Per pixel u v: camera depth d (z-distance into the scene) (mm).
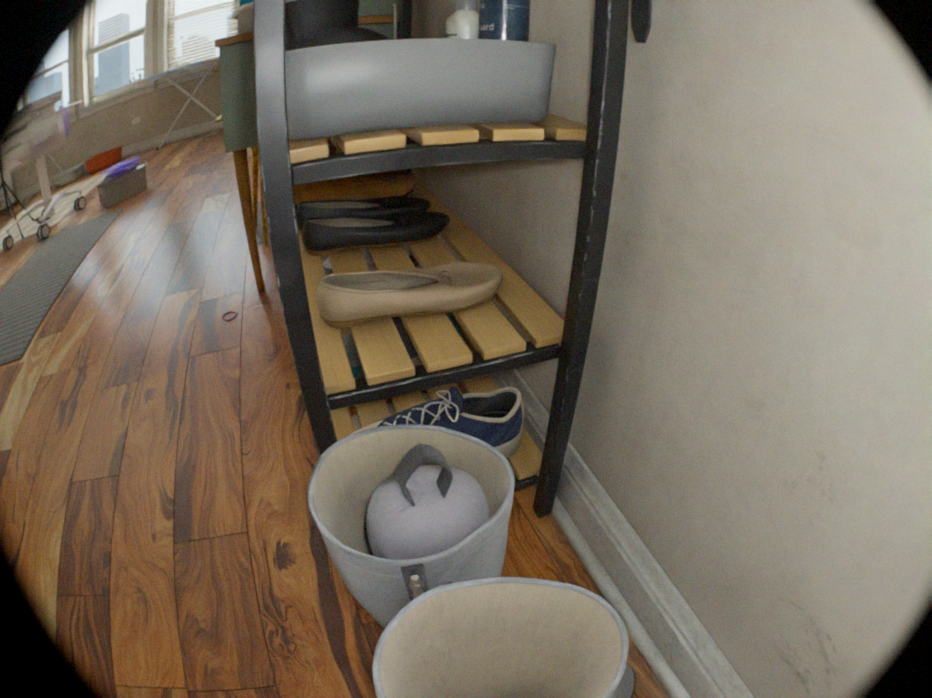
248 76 935
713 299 392
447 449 359
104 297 1299
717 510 423
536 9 519
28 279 1466
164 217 1946
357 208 805
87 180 3240
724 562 415
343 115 363
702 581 451
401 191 925
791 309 310
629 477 573
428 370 516
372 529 305
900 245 203
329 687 482
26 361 975
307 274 675
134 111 3757
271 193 328
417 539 294
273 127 300
